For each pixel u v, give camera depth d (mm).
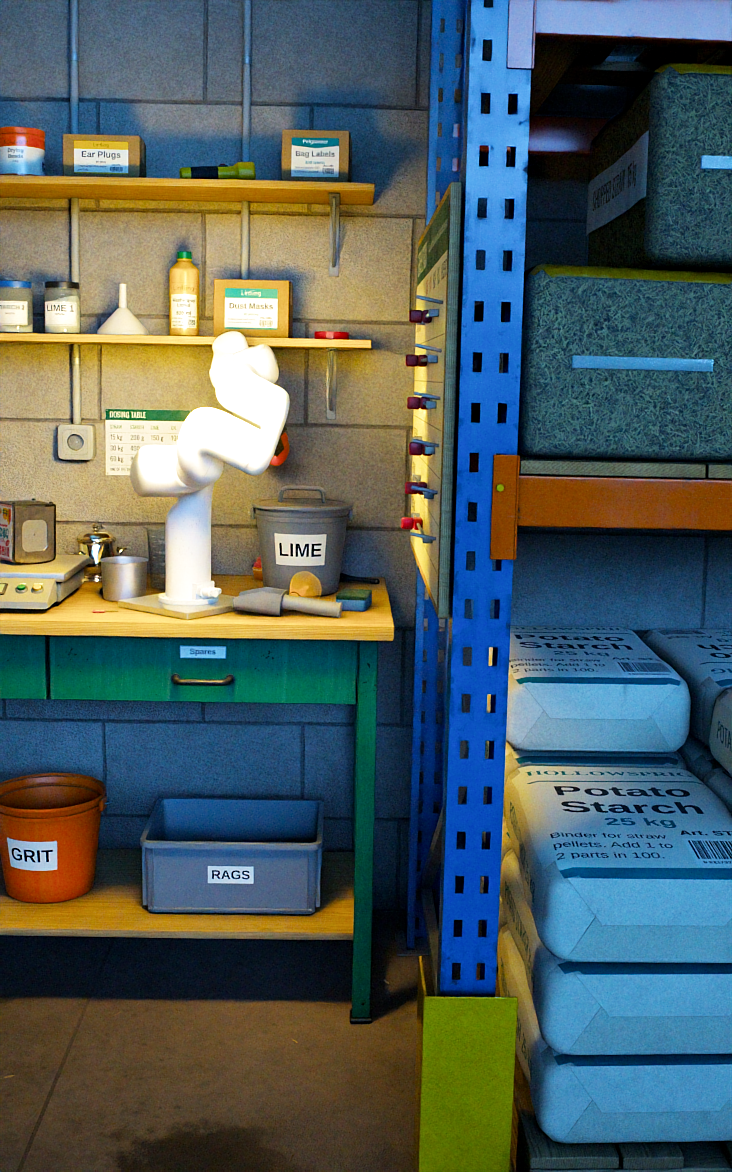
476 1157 2040
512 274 1866
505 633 1953
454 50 2770
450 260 1880
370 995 2684
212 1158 2205
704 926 1954
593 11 1814
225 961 2963
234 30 2912
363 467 3084
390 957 3006
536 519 1930
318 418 3061
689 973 1979
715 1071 2007
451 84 2782
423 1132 2030
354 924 2656
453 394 1912
